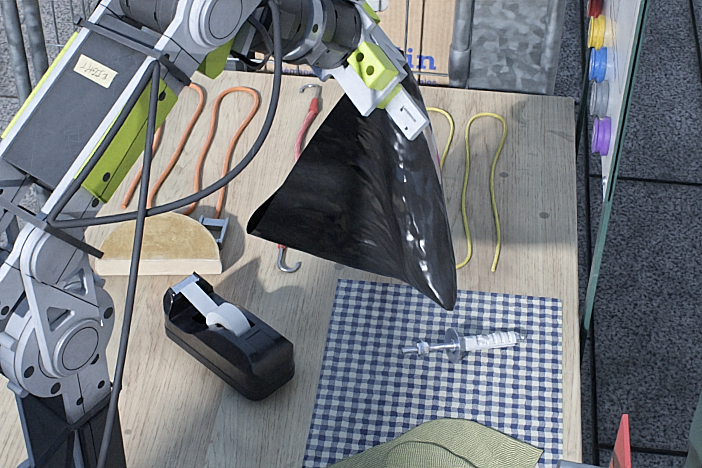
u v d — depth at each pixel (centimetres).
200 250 144.1
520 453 126.4
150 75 79.5
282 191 117.4
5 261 78.0
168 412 130.3
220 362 130.9
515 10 177.2
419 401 131.8
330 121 113.0
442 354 136.8
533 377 134.5
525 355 136.9
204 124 167.2
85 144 79.9
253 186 157.7
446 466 124.7
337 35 95.9
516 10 177.2
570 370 135.5
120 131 79.9
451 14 184.2
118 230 145.3
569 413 131.0
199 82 174.4
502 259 148.4
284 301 142.6
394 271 123.0
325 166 116.4
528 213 154.7
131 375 134.0
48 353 83.1
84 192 80.4
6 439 127.3
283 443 127.5
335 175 117.3
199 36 82.0
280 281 145.1
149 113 79.0
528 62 182.4
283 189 117.3
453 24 179.8
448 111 170.2
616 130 124.0
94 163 77.8
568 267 147.6
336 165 116.5
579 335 145.6
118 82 81.0
